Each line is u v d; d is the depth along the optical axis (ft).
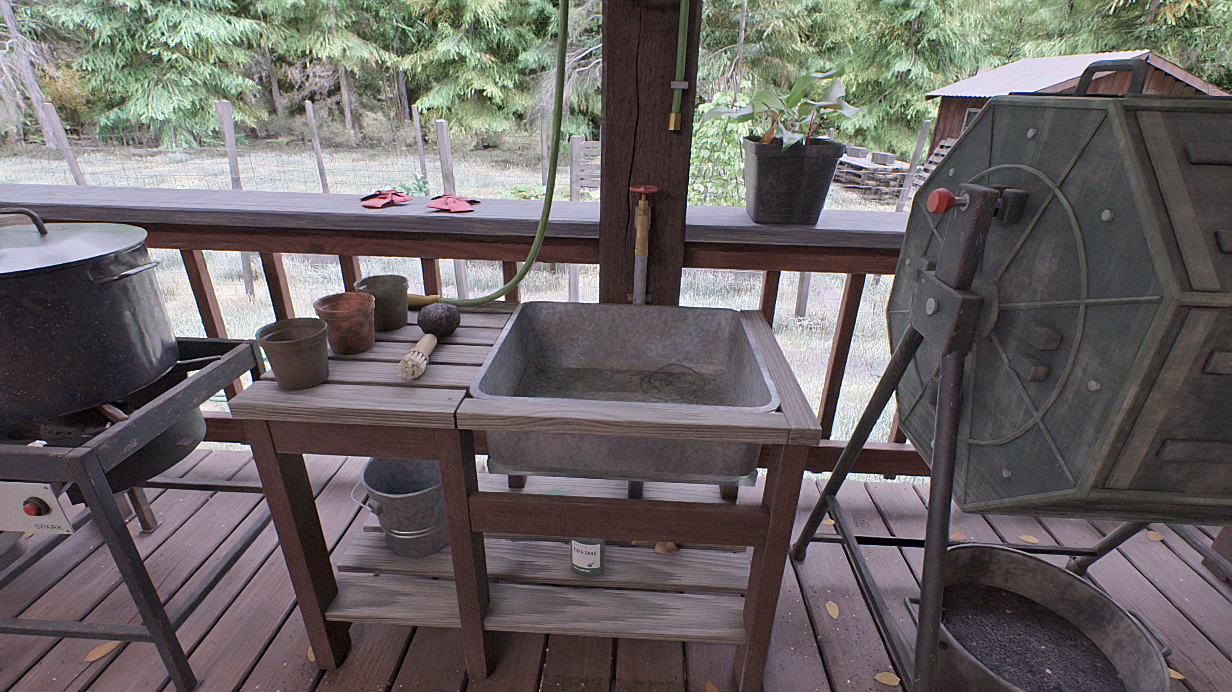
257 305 17.444
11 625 3.364
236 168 16.148
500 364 3.487
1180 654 3.965
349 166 46.891
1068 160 2.100
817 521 4.241
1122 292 1.842
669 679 3.713
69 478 2.838
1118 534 4.200
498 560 3.960
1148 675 3.227
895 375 3.057
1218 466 1.914
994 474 2.451
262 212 4.184
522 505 3.050
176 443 3.552
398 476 4.188
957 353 2.500
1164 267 1.691
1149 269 1.748
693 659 3.845
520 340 4.036
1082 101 2.029
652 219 4.046
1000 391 2.434
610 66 3.642
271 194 4.752
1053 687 3.345
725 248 4.446
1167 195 1.780
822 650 3.946
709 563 3.979
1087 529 5.092
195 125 52.722
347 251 4.610
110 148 50.631
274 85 66.265
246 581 4.370
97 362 3.072
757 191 4.072
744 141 4.257
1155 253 1.717
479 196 36.520
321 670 3.727
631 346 4.285
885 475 5.441
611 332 4.251
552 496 3.079
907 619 4.178
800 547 4.572
